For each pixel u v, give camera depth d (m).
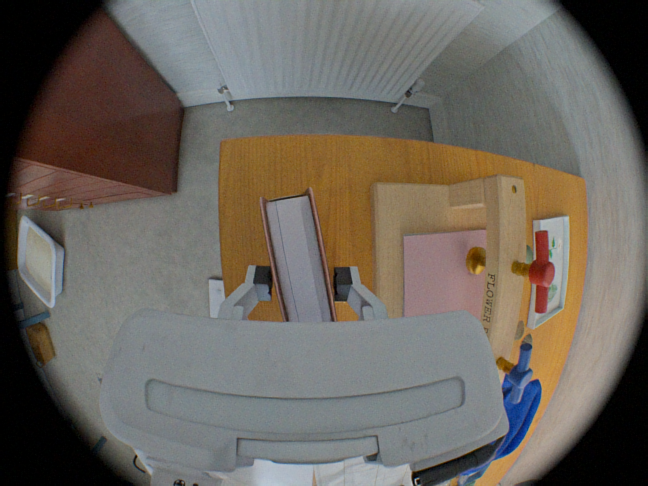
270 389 0.079
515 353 0.311
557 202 0.317
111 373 0.060
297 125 0.986
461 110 0.844
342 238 0.255
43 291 0.661
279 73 0.685
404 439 0.064
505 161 0.289
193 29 0.450
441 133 1.007
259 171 0.240
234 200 0.237
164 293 0.915
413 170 0.265
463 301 0.254
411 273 0.241
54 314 0.761
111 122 0.417
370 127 1.034
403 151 0.262
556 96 0.381
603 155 0.283
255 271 0.141
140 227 0.888
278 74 0.694
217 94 0.856
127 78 0.431
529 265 0.156
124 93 0.440
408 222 0.244
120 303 0.871
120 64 0.376
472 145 0.821
